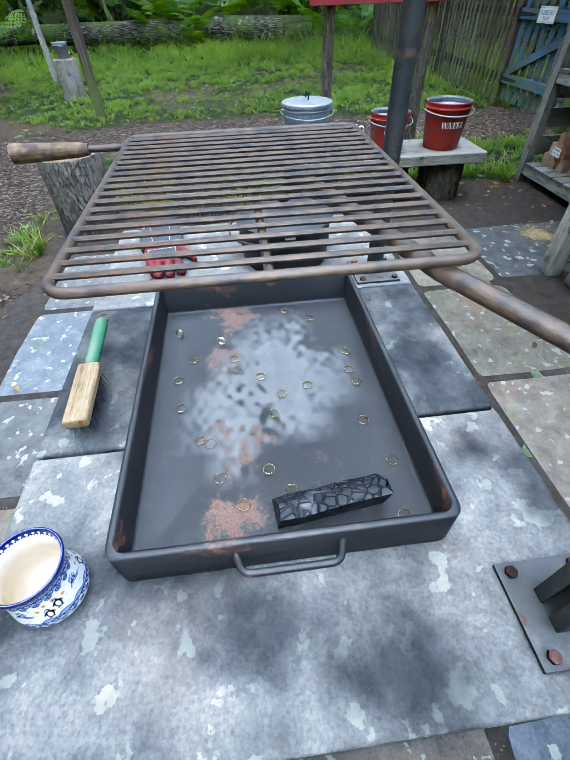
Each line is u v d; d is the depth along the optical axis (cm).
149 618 49.7
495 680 44.4
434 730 41.6
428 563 53.5
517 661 45.6
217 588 52.0
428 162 245.0
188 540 55.6
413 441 62.5
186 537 55.9
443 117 235.0
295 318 92.1
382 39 767.2
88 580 51.0
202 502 59.7
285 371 79.4
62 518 59.5
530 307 29.6
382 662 45.9
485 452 65.8
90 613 50.3
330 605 50.2
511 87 435.0
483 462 64.5
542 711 42.5
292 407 72.6
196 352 84.4
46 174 214.8
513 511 58.4
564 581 44.7
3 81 680.2
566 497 112.6
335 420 70.2
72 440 69.9
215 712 43.1
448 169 254.6
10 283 205.7
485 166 295.1
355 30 973.8
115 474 64.7
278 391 75.1
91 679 45.5
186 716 42.9
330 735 41.5
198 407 73.2
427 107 238.4
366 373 78.5
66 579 46.9
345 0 215.3
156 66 778.6
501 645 46.7
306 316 91.8
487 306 31.6
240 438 67.9
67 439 70.1
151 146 57.9
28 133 429.3
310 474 62.6
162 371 80.5
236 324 91.1
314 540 50.0
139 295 102.7
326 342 85.6
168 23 862.2
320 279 93.0
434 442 67.5
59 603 46.5
